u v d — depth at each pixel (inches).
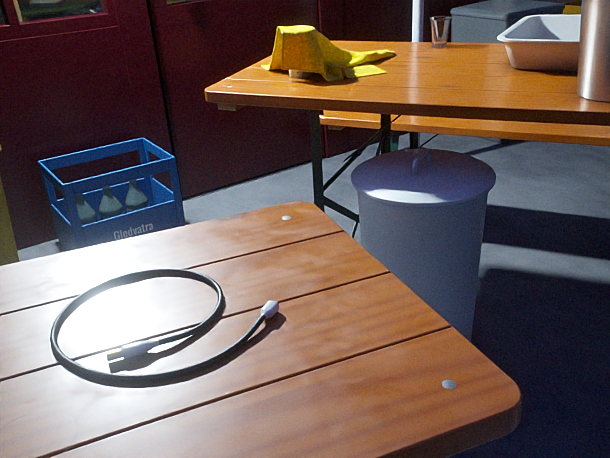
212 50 109.72
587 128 82.17
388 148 82.83
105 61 100.25
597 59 51.09
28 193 100.44
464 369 24.62
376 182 58.38
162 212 98.25
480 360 25.04
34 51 94.43
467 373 24.41
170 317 28.75
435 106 54.76
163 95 108.31
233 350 26.16
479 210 58.35
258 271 31.85
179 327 28.04
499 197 109.93
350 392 23.81
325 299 29.32
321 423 22.51
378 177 59.25
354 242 33.95
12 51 92.92
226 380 24.78
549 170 118.81
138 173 94.05
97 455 21.90
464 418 22.40
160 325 28.26
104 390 24.73
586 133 80.63
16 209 100.27
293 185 119.48
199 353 26.35
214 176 118.00
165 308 29.41
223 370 25.31
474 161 61.46
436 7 133.84
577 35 68.28
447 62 67.16
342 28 122.42
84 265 33.39
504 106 52.98
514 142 132.51
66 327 28.57
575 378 69.55
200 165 115.64
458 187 56.42
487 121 87.04
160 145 109.60
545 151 127.13
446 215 56.41
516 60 61.99
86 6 134.03
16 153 97.59
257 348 26.41
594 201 106.54
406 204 55.56
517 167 120.94
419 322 27.39
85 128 101.88
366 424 22.36
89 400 24.30
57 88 97.72
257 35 113.50
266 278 31.22
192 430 22.59
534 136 82.22
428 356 25.39
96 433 22.79
